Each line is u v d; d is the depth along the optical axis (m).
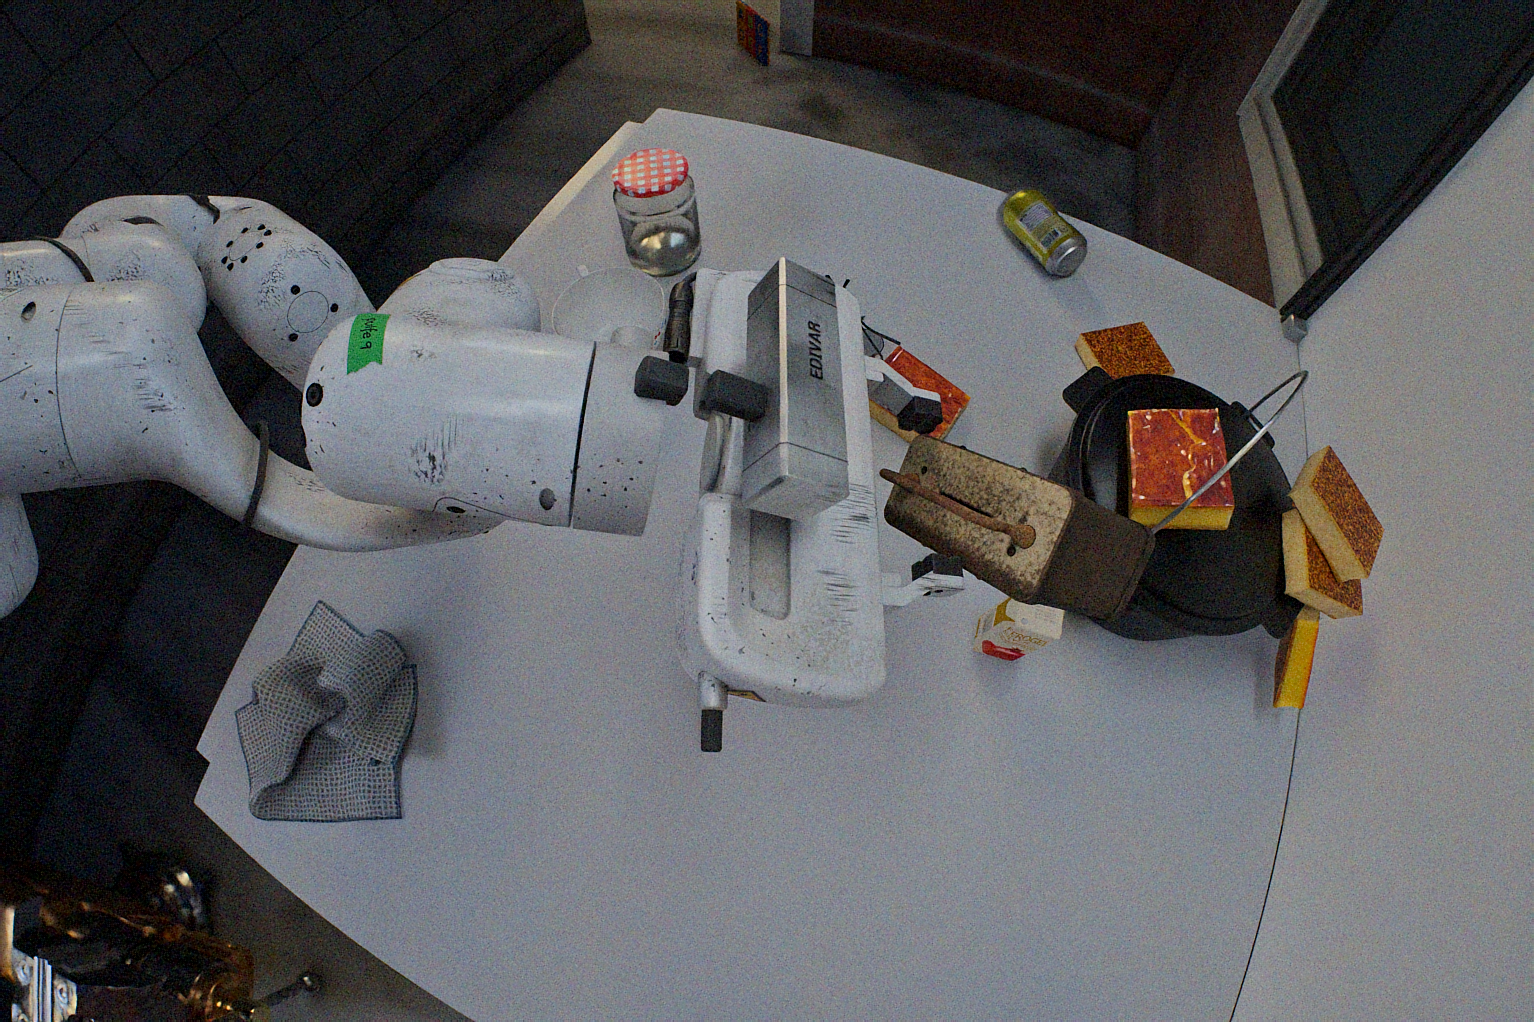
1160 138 1.691
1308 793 0.435
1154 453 0.422
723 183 0.764
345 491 0.191
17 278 0.180
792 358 0.184
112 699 1.176
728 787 0.485
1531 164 0.277
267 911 1.012
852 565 0.226
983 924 0.437
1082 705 0.505
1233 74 1.133
